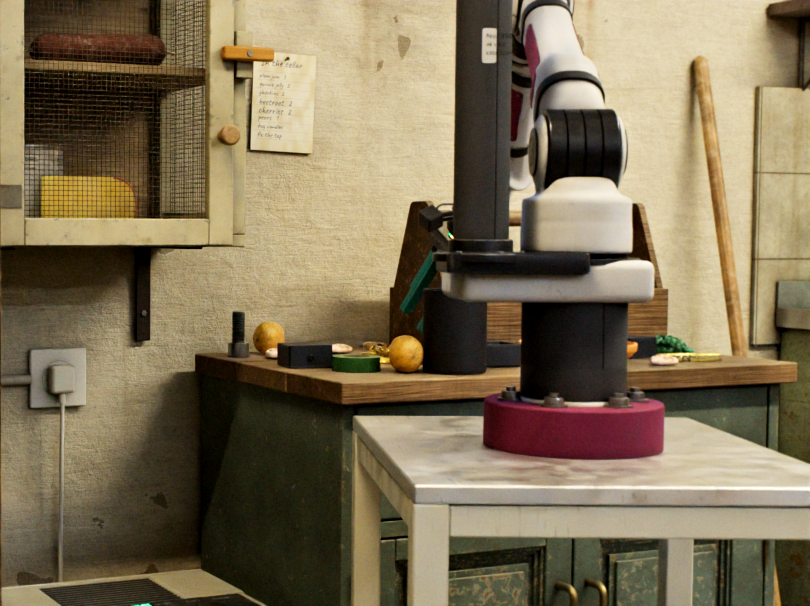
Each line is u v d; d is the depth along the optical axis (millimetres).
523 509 1206
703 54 2486
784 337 2559
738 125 2524
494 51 1342
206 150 1845
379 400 1749
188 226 1831
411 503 1219
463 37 1354
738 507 1204
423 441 1454
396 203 2270
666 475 1257
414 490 1207
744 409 1995
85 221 1778
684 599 1627
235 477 2030
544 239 1381
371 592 1635
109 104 2063
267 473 1939
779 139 2546
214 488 2096
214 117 1837
